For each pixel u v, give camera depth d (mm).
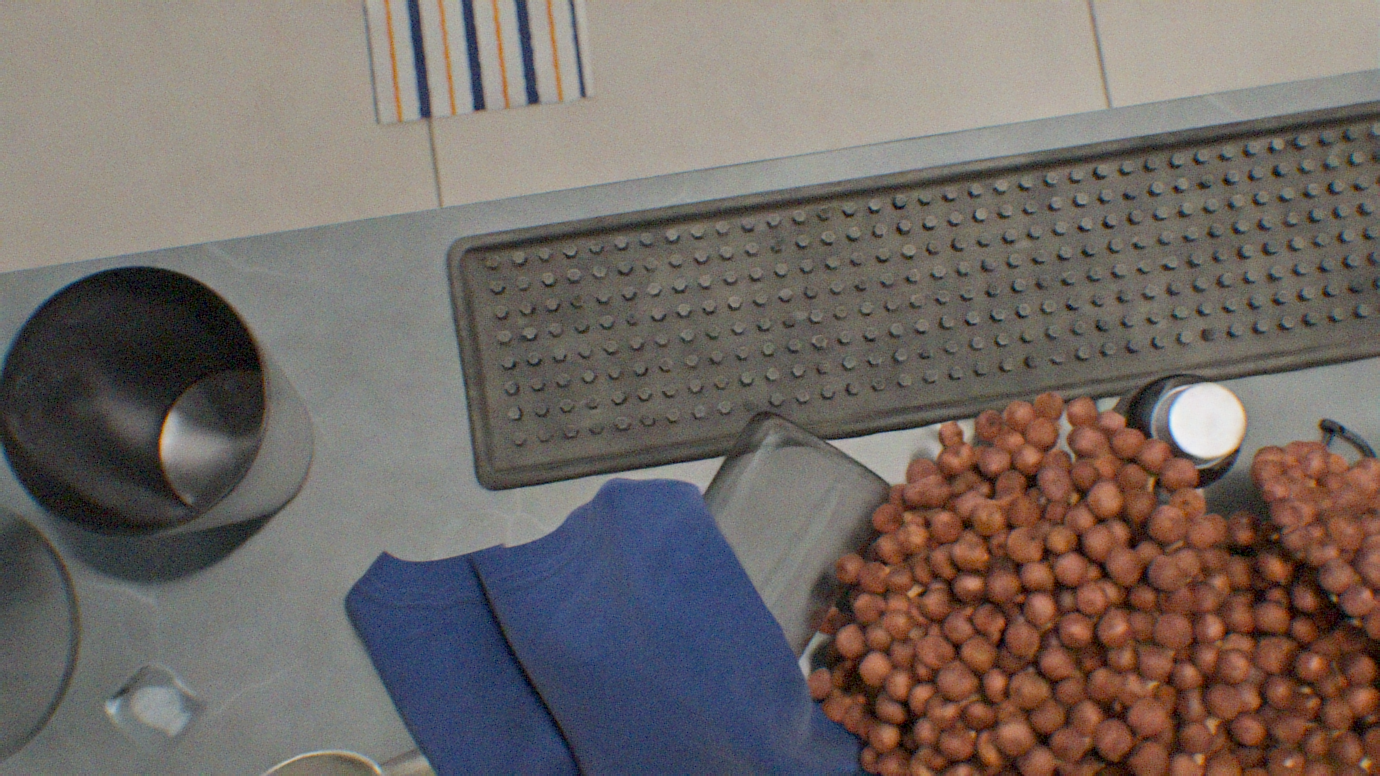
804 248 717
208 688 698
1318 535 620
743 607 634
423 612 697
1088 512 601
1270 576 635
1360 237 720
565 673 653
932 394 710
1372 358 717
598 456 706
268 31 1645
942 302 711
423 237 722
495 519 707
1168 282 717
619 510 663
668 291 715
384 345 716
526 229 714
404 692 683
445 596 699
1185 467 599
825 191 716
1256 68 1644
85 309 604
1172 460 602
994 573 598
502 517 707
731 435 707
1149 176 723
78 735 695
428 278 720
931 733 602
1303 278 717
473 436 703
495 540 706
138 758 694
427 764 677
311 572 704
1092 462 618
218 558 704
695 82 1640
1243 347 713
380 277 720
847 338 708
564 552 681
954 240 714
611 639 646
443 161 1629
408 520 707
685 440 707
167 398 701
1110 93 1641
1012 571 604
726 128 1635
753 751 636
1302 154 724
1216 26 1650
